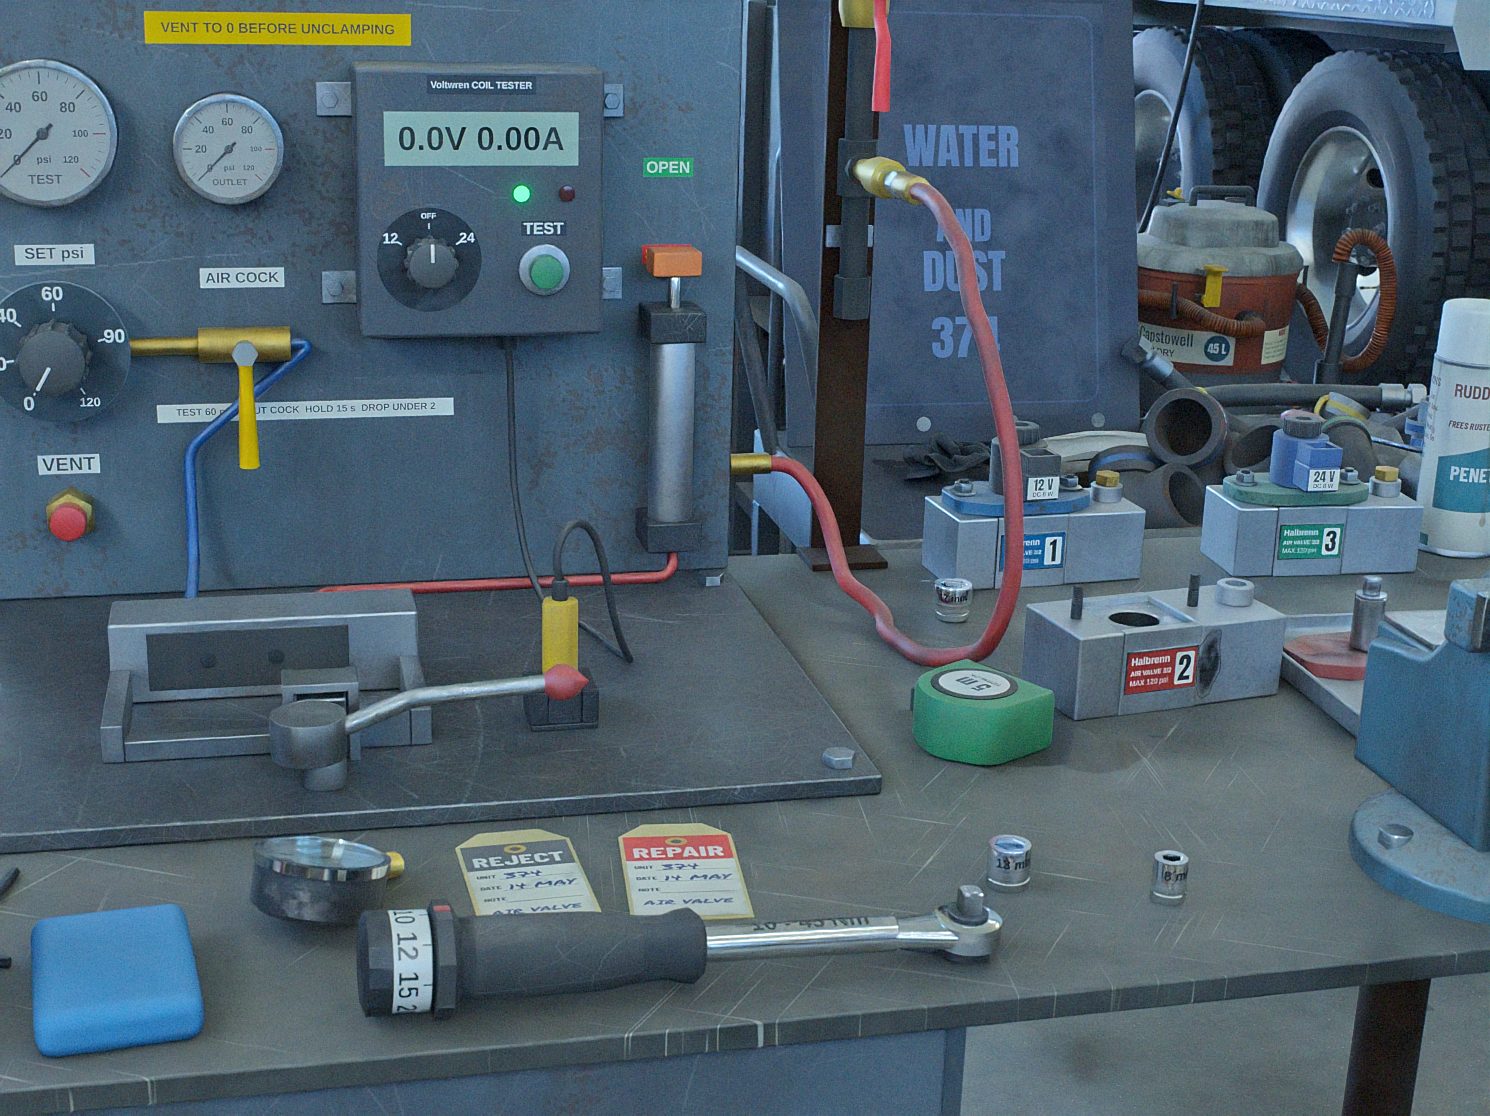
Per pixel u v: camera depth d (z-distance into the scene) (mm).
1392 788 1124
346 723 1091
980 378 3047
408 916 880
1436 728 1052
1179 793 1151
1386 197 5636
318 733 1073
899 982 933
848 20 1438
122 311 1344
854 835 1086
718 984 927
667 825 1089
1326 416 3271
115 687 1170
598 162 1326
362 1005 873
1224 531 1564
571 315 1351
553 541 1460
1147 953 966
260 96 1324
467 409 1417
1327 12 5813
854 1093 943
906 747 1206
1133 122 3082
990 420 3054
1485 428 1584
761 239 4203
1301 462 1534
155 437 1373
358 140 1288
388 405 1403
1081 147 3064
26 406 1316
